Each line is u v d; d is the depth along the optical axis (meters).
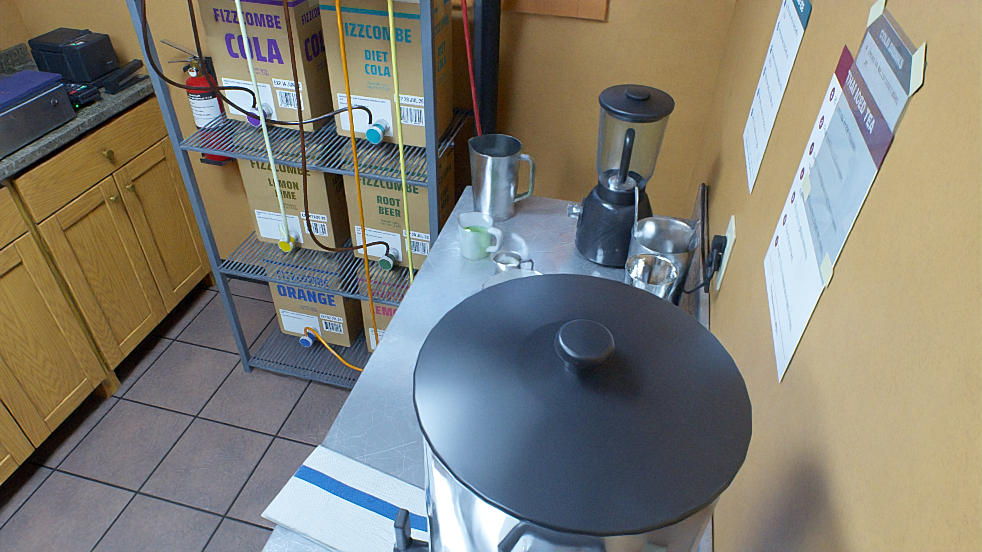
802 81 0.795
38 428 1.955
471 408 0.421
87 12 2.148
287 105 1.798
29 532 1.860
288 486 0.969
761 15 1.195
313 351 2.370
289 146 1.888
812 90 0.741
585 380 0.431
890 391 0.416
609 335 0.430
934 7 0.455
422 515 0.931
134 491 1.972
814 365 0.568
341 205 2.087
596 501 0.372
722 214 1.229
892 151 0.483
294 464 2.055
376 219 1.972
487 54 1.759
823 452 0.511
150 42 1.602
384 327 2.264
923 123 0.439
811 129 0.715
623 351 0.455
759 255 0.857
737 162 1.165
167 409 2.222
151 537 1.855
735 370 0.458
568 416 0.410
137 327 2.300
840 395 0.497
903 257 0.432
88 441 2.111
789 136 0.811
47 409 1.982
